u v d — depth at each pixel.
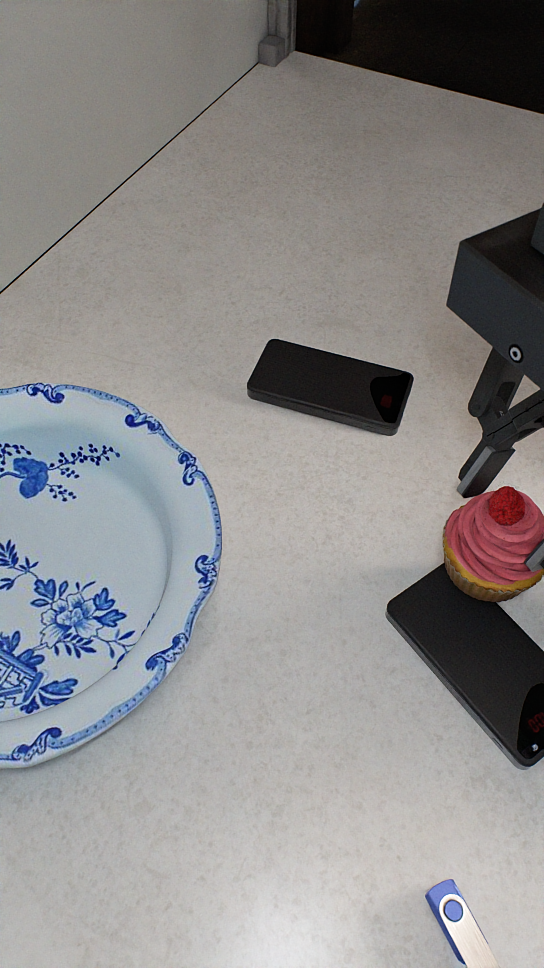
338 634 0.505
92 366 0.652
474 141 0.879
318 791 0.445
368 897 0.413
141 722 0.468
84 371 0.648
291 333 0.680
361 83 0.959
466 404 0.632
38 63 0.639
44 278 0.721
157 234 0.765
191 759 0.455
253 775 0.450
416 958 0.396
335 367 0.634
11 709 0.460
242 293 0.712
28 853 0.423
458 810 0.440
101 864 0.420
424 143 0.875
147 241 0.758
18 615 0.498
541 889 0.416
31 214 0.705
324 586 0.527
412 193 0.815
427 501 0.572
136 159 0.824
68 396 0.557
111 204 0.795
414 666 0.493
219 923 0.404
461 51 2.565
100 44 0.700
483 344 0.675
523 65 2.511
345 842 0.429
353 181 0.827
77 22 0.662
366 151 0.863
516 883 0.418
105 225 0.773
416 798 0.444
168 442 0.530
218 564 0.471
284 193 0.811
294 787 0.446
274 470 0.587
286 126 0.893
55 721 0.417
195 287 0.716
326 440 0.606
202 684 0.483
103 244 0.754
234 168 0.839
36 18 0.618
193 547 0.484
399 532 0.555
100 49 0.702
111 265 0.734
